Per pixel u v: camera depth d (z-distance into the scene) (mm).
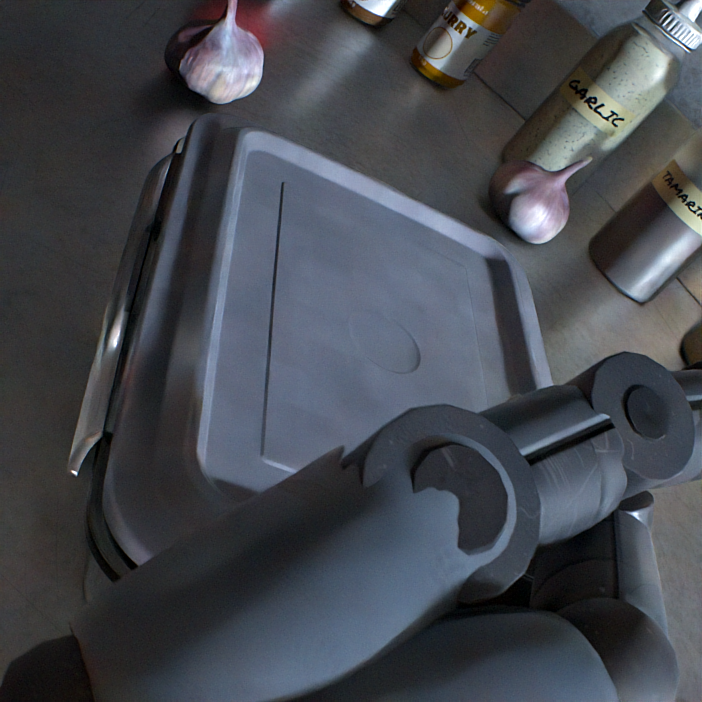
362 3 618
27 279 311
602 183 681
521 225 532
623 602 105
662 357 577
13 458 269
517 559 101
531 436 109
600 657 97
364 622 85
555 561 122
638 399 117
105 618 82
